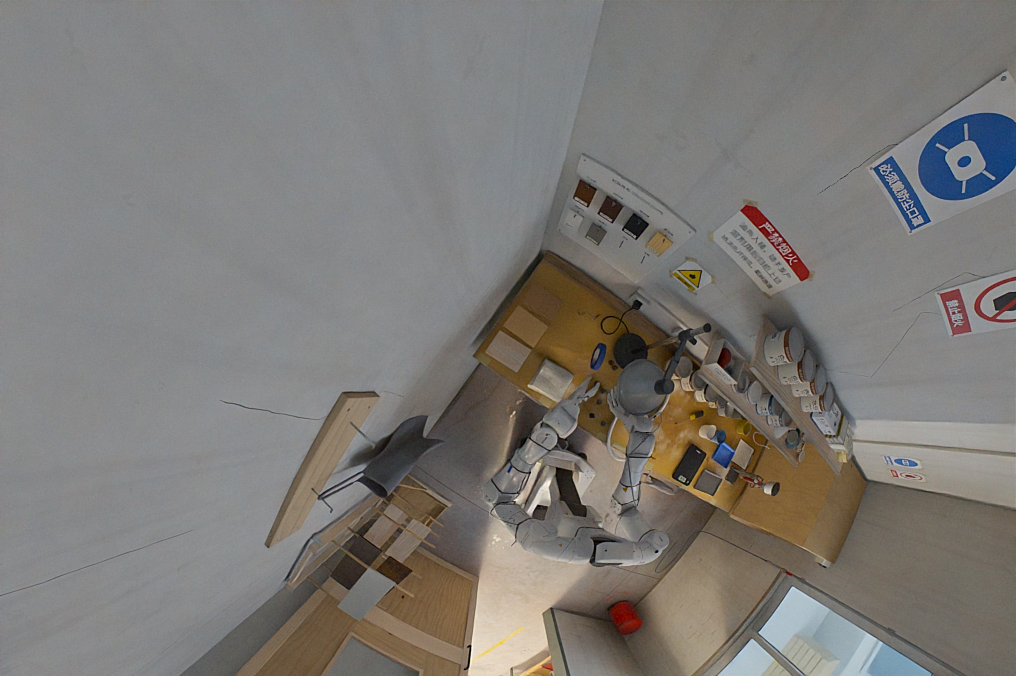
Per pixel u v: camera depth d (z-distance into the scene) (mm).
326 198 212
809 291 450
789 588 562
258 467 286
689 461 1196
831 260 331
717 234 621
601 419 1280
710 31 193
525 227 929
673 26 229
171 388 116
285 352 270
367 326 430
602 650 1073
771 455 1101
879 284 224
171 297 100
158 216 69
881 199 142
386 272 392
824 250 336
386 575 878
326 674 322
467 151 362
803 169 266
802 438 812
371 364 522
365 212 275
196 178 83
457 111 277
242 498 257
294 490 411
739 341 897
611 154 663
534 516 1515
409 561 1539
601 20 298
